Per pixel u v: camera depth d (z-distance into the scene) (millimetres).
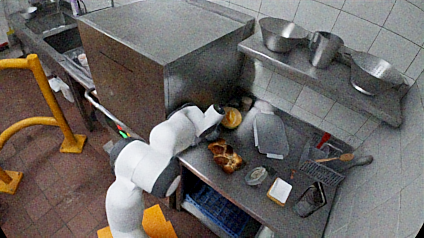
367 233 624
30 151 1942
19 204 1551
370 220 658
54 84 2612
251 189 1048
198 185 1741
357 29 910
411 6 718
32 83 2674
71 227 1526
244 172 1115
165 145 584
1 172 1512
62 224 1527
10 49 2914
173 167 552
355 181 973
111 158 560
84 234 1510
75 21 2310
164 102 851
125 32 880
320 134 1303
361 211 753
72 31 2115
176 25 997
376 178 787
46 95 1569
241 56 1308
